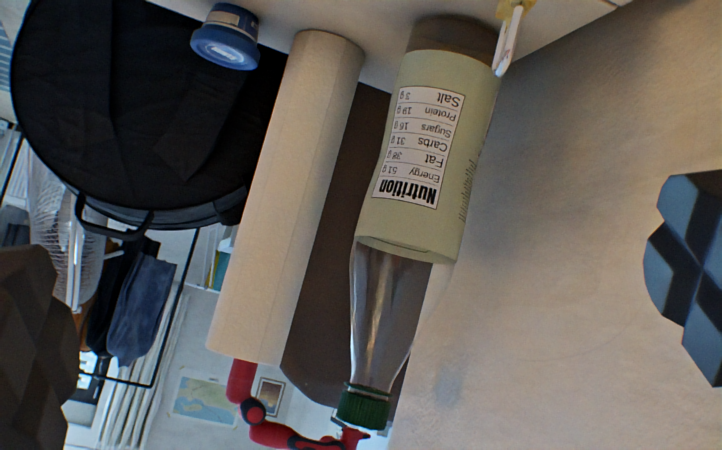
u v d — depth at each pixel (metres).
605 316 0.395
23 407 0.065
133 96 0.828
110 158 0.809
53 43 0.832
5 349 0.060
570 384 0.406
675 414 0.330
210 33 0.523
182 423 6.172
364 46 0.550
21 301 0.067
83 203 0.813
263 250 0.517
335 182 0.757
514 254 0.503
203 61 0.829
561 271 0.445
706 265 0.073
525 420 0.435
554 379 0.421
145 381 5.868
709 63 0.377
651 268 0.085
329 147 0.540
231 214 0.812
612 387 0.374
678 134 0.383
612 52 0.463
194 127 0.810
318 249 0.744
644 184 0.397
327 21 0.523
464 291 0.556
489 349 0.497
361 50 0.557
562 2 0.414
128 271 4.465
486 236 0.549
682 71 0.395
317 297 0.740
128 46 0.839
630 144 0.418
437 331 0.579
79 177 0.804
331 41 0.539
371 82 0.623
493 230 0.542
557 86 0.516
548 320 0.443
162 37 0.848
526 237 0.495
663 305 0.083
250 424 3.061
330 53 0.538
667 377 0.341
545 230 0.475
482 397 0.488
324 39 0.539
